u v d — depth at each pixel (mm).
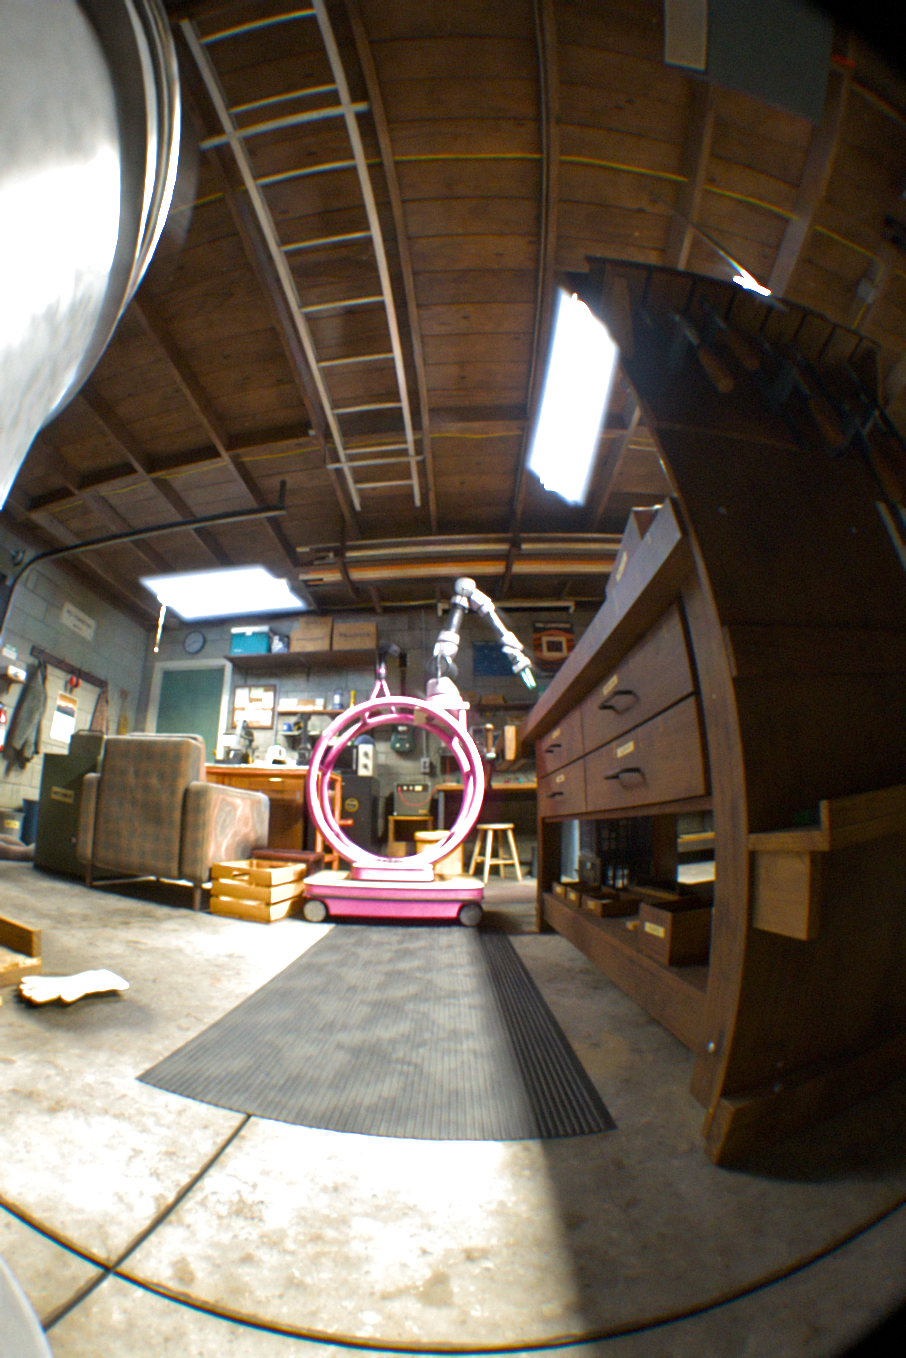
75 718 4012
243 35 460
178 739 2114
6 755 3146
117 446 2448
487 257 1423
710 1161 244
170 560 4052
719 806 515
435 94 719
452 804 4067
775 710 411
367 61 561
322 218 1299
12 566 3197
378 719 2496
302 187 1152
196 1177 327
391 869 1939
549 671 4216
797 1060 271
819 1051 262
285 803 3790
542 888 1686
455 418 2316
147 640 5248
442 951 1437
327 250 1455
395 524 3500
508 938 1574
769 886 337
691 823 3519
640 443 2352
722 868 486
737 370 553
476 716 4248
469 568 3347
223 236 1355
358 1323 134
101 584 4459
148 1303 125
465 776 2357
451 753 3946
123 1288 134
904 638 359
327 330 1888
